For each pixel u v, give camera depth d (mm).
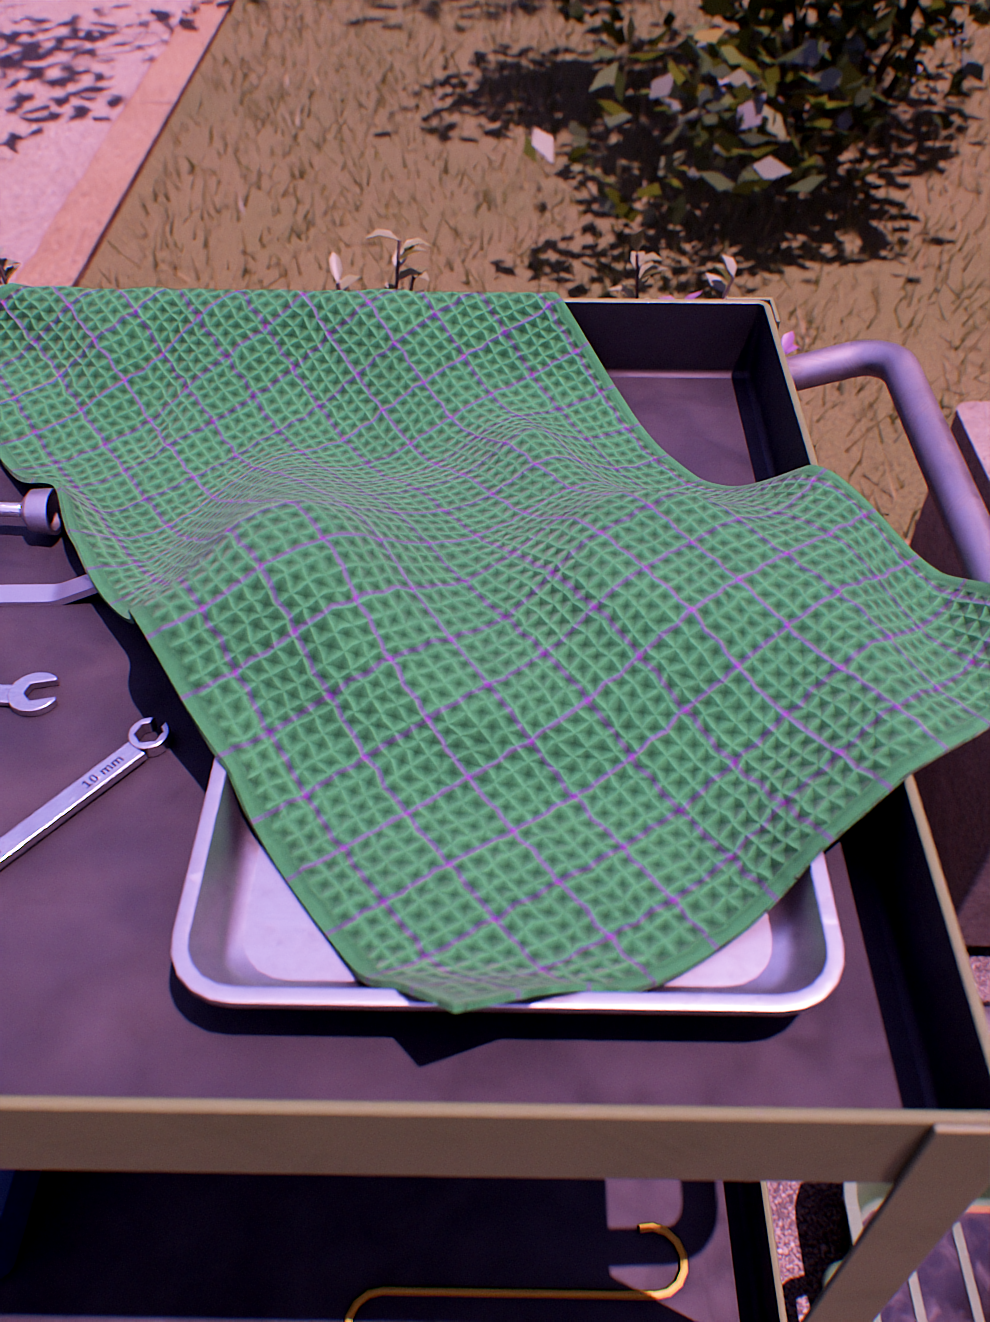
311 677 484
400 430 667
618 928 432
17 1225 682
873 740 450
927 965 411
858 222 2487
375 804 471
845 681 473
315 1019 422
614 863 453
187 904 419
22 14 3783
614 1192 715
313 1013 423
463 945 427
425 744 479
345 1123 353
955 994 385
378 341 684
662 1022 421
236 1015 423
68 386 682
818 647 487
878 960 439
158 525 616
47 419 672
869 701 463
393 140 2808
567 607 506
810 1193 1176
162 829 481
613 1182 719
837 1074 407
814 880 426
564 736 479
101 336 682
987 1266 1123
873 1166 371
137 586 557
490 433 646
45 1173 723
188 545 576
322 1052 413
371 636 488
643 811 469
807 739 465
